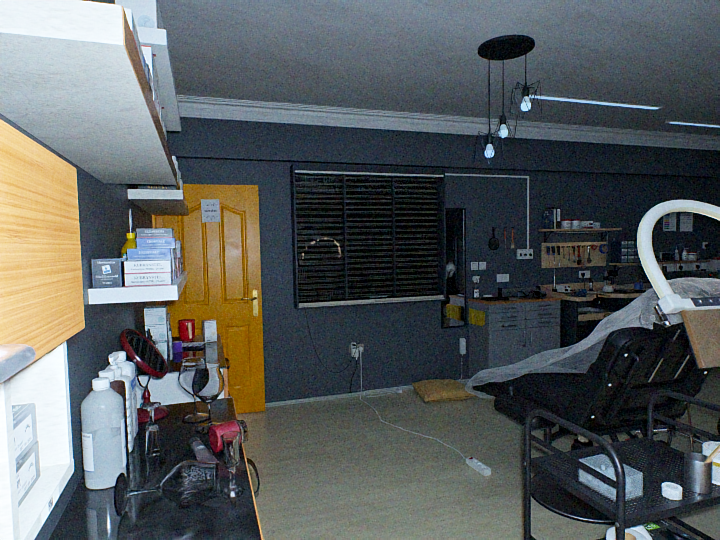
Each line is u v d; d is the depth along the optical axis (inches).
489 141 121.28
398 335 191.48
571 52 125.08
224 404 62.86
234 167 168.35
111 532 34.74
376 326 188.30
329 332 182.36
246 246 166.26
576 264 216.79
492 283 204.06
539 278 211.56
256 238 166.93
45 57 22.51
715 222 243.95
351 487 115.87
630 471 55.20
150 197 86.89
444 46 119.76
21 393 19.08
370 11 101.19
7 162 12.59
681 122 197.27
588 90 156.68
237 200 164.57
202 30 108.48
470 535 95.85
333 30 109.74
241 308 166.83
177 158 162.34
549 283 213.39
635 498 49.39
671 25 110.49
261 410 170.53
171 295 56.12
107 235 65.77
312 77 139.82
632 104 170.47
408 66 132.67
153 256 59.93
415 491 113.41
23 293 13.34
